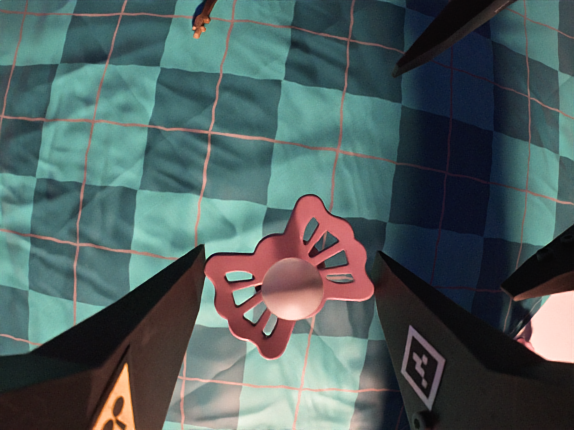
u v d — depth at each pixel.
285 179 0.199
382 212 0.206
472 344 0.055
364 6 0.199
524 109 0.215
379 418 0.214
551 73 0.217
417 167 0.207
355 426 0.212
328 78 0.199
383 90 0.203
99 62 0.183
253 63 0.194
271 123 0.197
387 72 0.203
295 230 0.101
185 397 0.199
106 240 0.190
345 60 0.200
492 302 0.218
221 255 0.098
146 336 0.060
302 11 0.195
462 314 0.065
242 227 0.198
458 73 0.208
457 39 0.084
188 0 0.187
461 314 0.065
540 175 0.219
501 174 0.214
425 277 0.211
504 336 0.057
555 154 0.220
